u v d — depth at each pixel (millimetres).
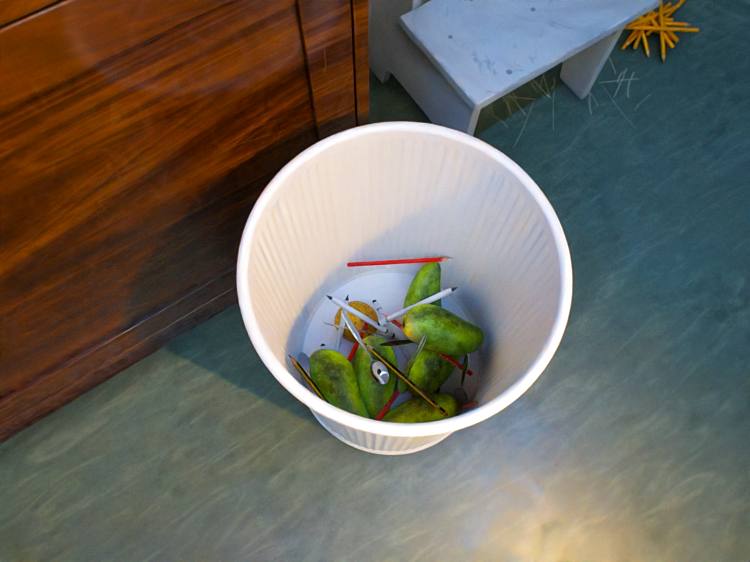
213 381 920
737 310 977
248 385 918
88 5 376
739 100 1135
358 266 935
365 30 558
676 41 1148
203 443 886
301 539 840
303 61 552
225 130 568
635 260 1008
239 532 842
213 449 883
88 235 577
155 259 686
